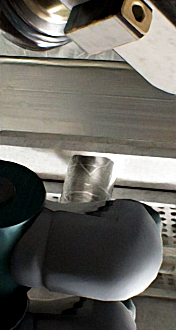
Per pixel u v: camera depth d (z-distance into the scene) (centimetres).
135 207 10.3
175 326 91.8
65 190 68.9
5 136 70.0
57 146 68.5
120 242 9.8
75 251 9.8
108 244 9.8
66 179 69.9
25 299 10.9
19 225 9.7
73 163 70.2
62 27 24.5
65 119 36.5
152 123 35.4
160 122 35.2
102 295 10.1
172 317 92.5
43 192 10.2
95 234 9.8
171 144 65.9
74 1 20.6
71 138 68.2
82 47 20.6
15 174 10.5
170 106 34.0
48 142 68.9
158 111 34.5
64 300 11.2
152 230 10.2
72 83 34.0
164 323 92.3
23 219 9.8
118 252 9.8
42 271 10.0
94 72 33.0
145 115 35.0
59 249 9.8
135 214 10.1
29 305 11.1
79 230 9.9
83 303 11.0
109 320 10.7
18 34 23.8
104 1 19.7
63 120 36.6
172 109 34.2
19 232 9.8
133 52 21.9
